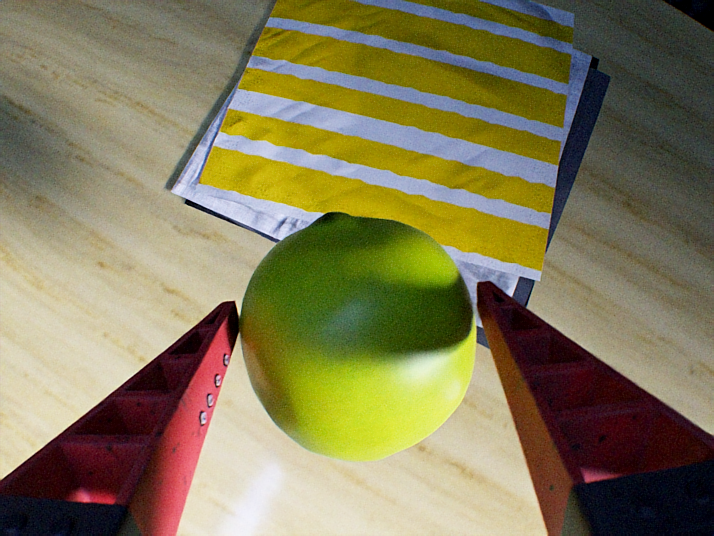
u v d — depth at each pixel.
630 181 0.296
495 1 0.330
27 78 0.320
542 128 0.301
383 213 0.286
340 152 0.297
